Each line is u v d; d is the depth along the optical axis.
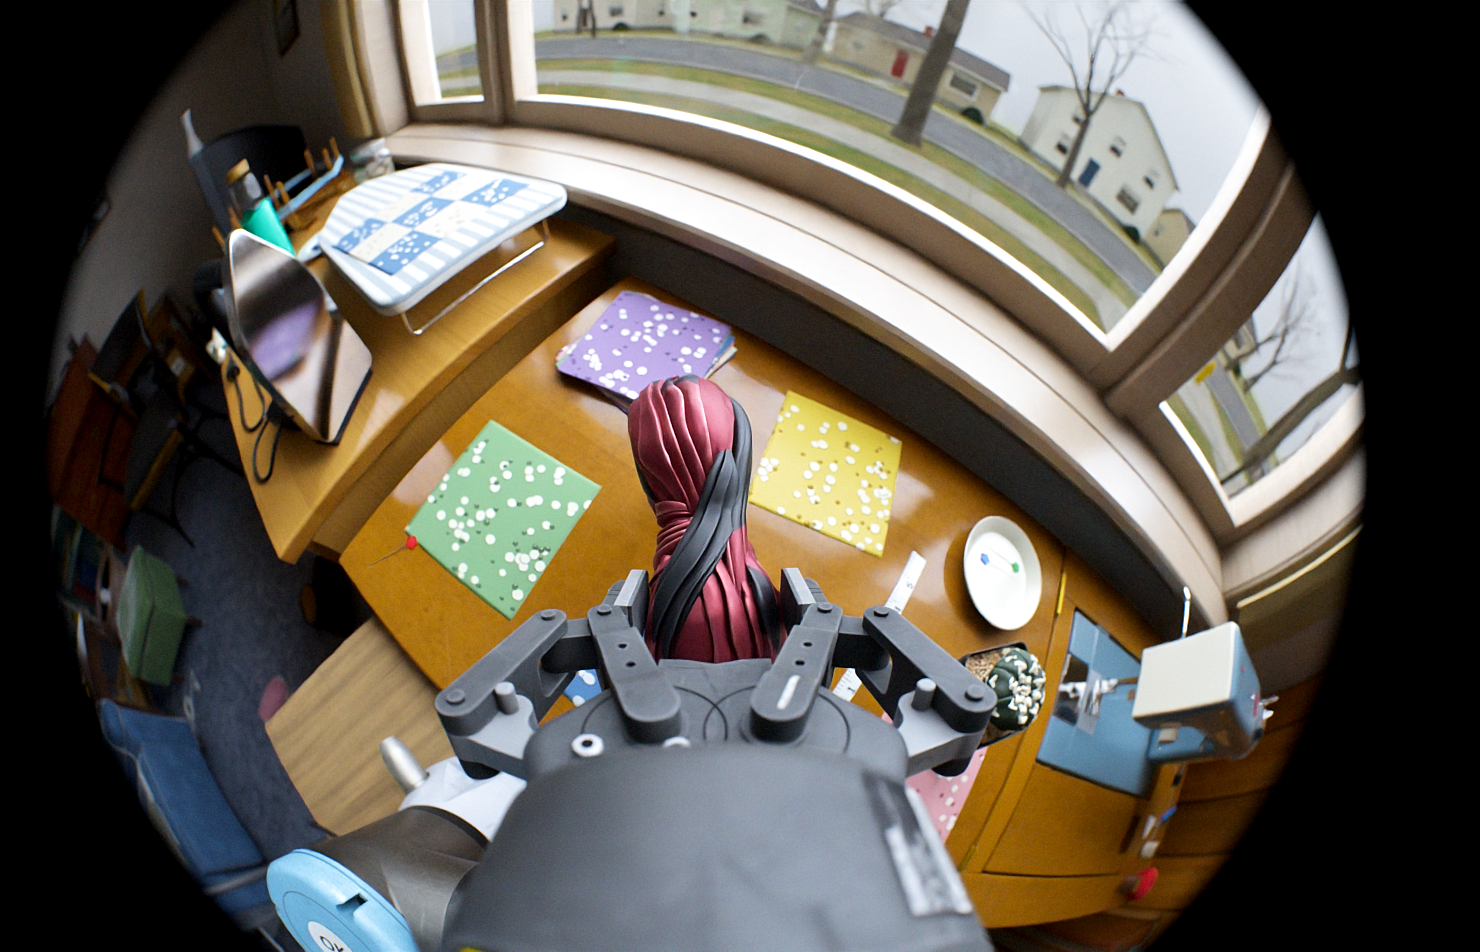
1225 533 0.247
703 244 0.367
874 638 0.109
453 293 0.376
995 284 0.364
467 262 0.310
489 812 0.158
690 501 0.174
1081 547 0.424
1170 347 0.224
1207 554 0.254
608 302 0.412
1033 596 0.287
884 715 0.245
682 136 0.438
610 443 0.330
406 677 0.236
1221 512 0.246
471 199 0.347
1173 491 0.294
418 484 0.291
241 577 0.752
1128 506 0.266
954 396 0.422
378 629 0.249
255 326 0.150
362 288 0.270
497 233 0.320
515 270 0.400
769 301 0.487
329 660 0.223
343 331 0.252
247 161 0.398
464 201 0.345
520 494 0.299
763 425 0.356
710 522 0.162
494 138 0.491
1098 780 0.193
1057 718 0.239
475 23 0.342
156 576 0.413
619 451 0.328
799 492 0.328
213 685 0.505
